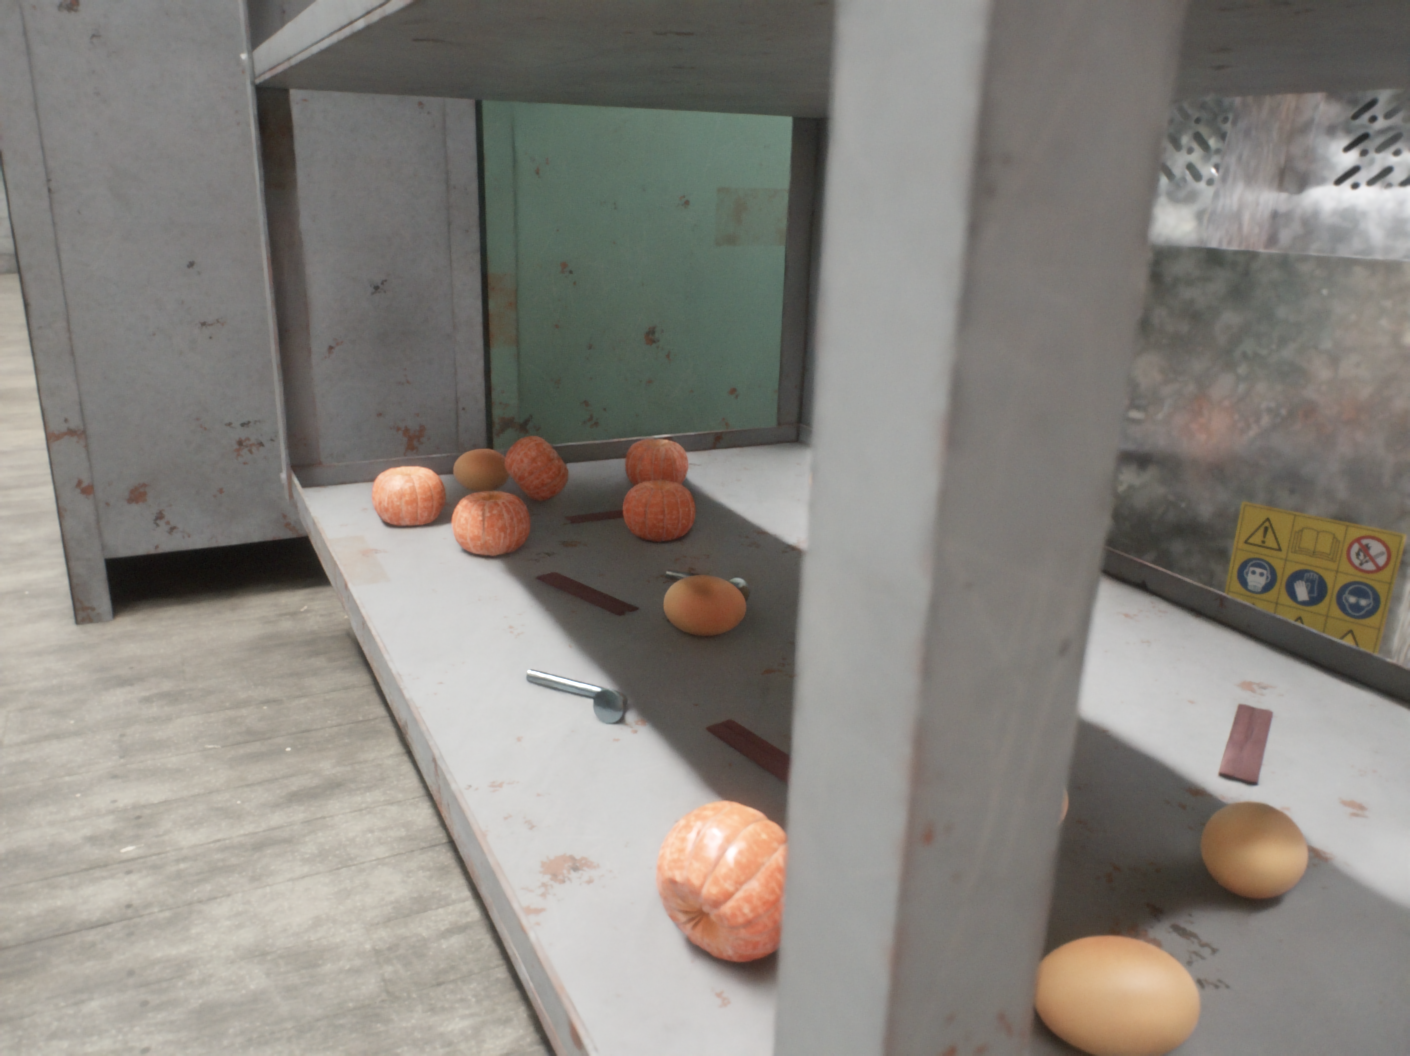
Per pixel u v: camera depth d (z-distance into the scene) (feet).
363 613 2.413
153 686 3.414
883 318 0.559
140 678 3.464
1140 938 1.556
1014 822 0.634
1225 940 1.557
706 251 4.499
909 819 0.594
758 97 2.984
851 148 0.567
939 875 0.619
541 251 4.193
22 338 9.660
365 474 3.640
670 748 2.029
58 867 2.538
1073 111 0.504
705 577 2.488
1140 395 3.548
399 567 2.894
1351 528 3.220
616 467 3.921
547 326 4.291
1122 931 1.569
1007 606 0.579
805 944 0.713
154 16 3.428
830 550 0.630
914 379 0.542
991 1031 0.684
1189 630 2.635
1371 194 3.634
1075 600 0.602
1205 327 3.370
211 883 2.498
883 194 0.548
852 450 0.598
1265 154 3.615
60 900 2.426
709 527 3.292
